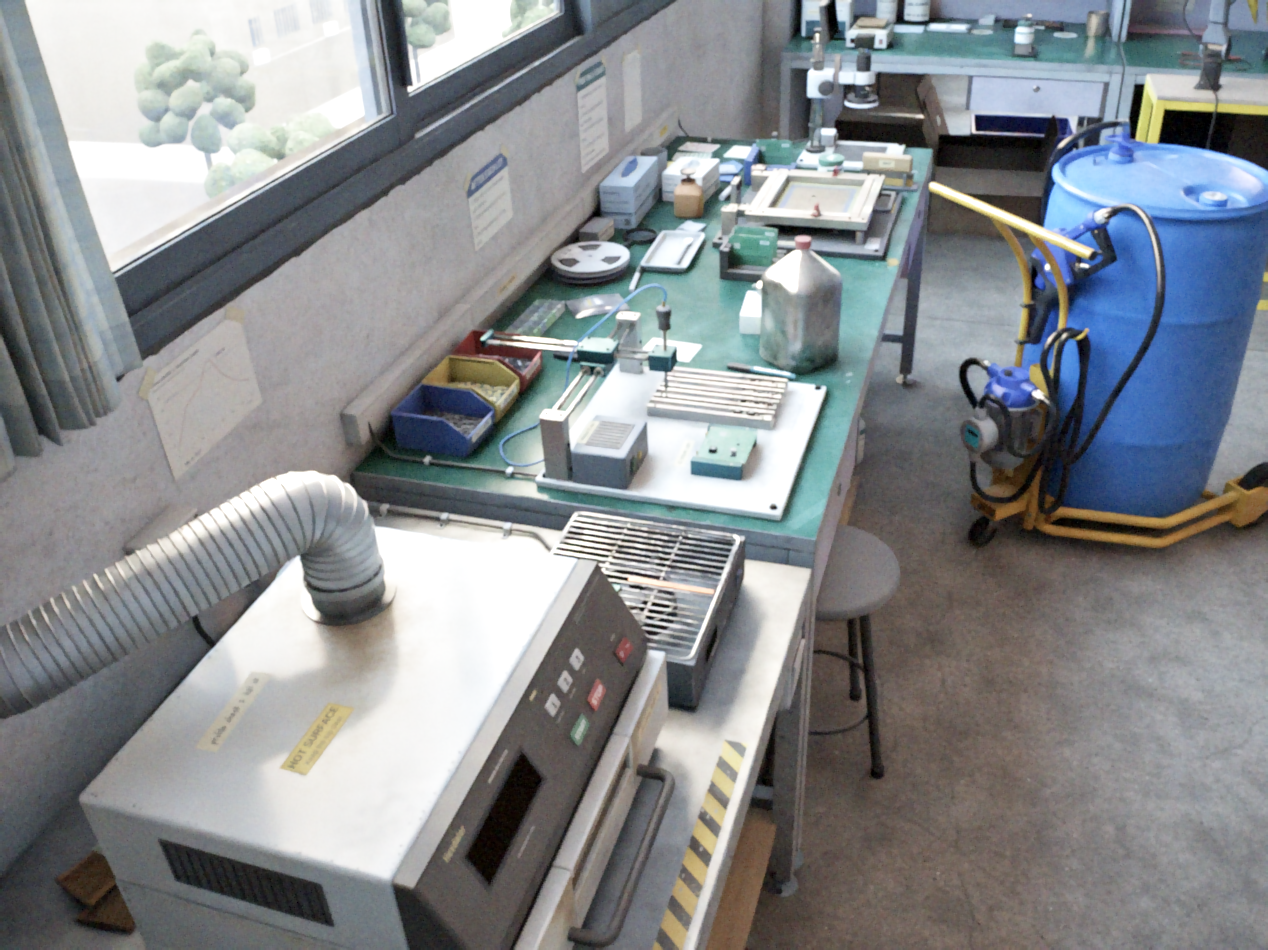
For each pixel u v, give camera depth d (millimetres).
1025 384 2614
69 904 1210
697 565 1647
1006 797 2192
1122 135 2663
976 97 4112
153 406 1413
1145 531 2910
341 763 1022
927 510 3034
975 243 4644
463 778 1002
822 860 2088
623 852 1248
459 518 1819
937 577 2788
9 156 1019
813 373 2105
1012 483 2883
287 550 1110
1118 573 2768
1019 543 2891
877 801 2201
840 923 1971
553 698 1122
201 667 1140
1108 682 2448
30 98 1096
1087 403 2662
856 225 2575
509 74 2395
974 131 5239
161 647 1490
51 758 1317
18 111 1025
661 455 1854
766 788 2024
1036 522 2847
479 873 967
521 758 1058
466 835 970
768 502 1725
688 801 1307
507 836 1009
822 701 2442
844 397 2023
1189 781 2200
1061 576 2769
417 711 1076
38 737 1294
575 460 1767
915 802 2194
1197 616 2617
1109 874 2026
